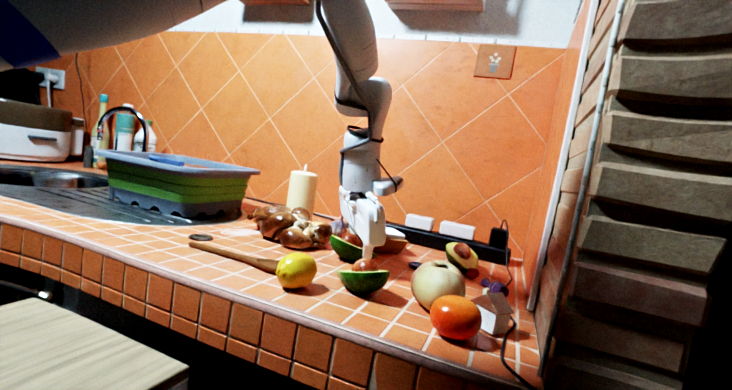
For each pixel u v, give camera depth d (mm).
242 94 1383
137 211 920
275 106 1338
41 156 1422
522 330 562
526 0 1048
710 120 353
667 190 359
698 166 358
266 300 519
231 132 1410
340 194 831
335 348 476
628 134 373
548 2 1028
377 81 668
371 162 706
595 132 395
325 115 1272
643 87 361
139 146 1371
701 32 350
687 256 361
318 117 1281
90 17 309
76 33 310
